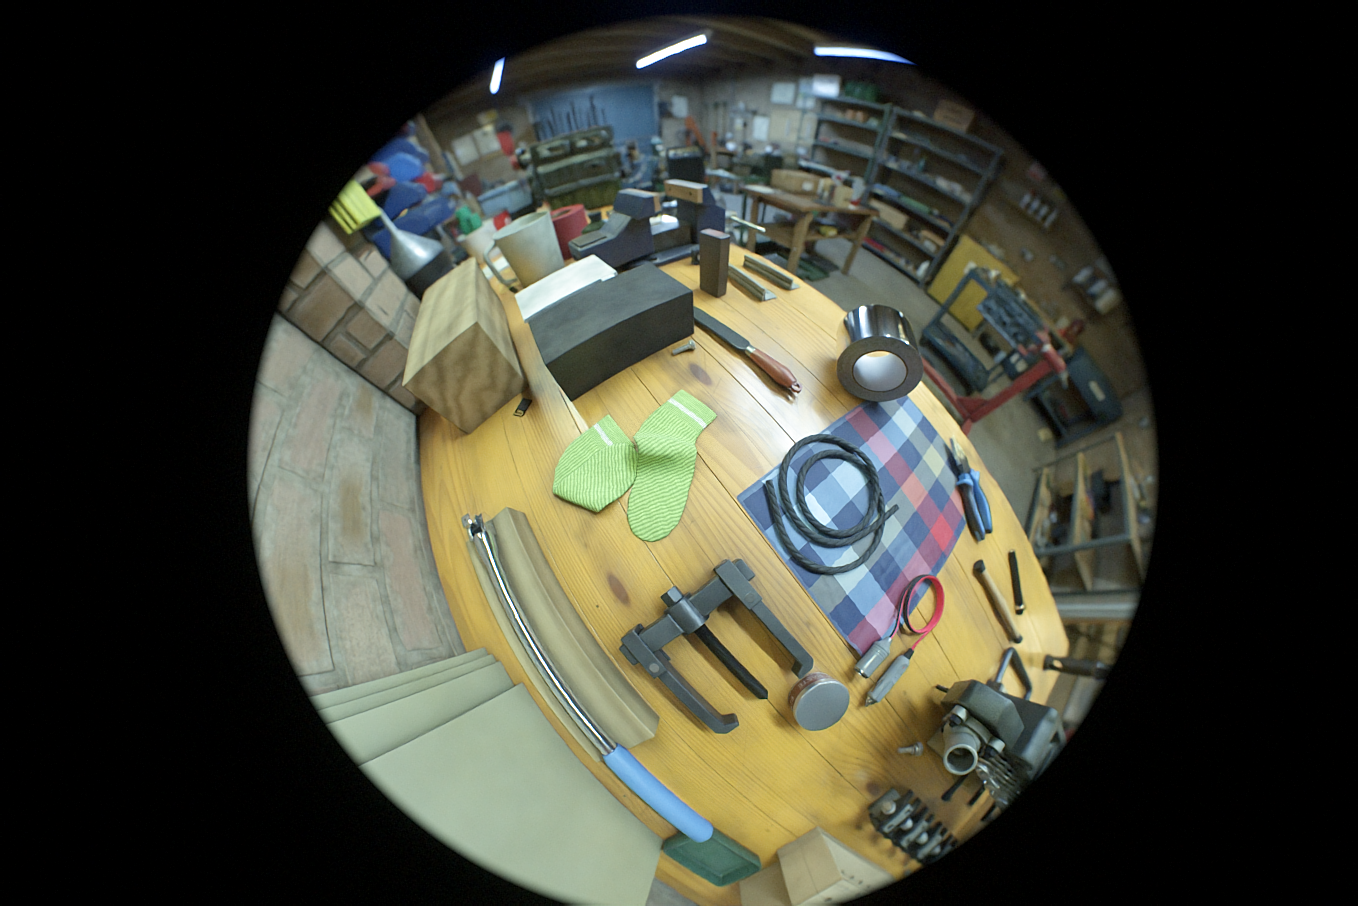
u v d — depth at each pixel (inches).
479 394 11.66
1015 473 48.74
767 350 14.86
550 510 11.41
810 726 6.89
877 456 12.42
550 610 8.40
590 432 12.69
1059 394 49.61
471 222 18.02
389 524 7.90
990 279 34.51
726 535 11.13
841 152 64.46
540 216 14.63
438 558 10.14
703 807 6.06
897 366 11.86
